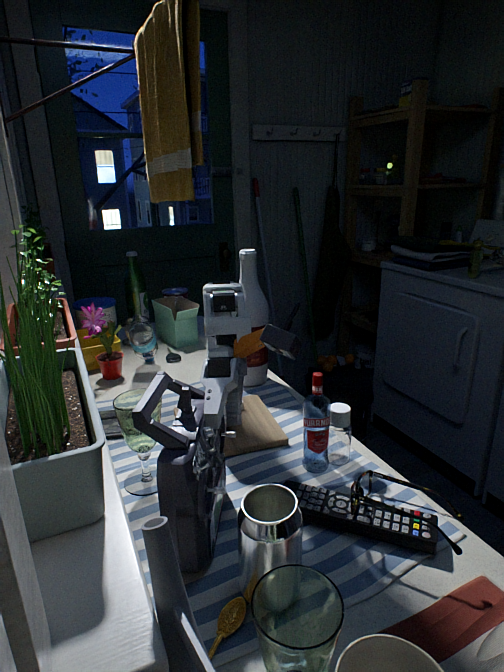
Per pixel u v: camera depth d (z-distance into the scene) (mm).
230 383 528
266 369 942
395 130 2591
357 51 2348
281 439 724
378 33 2369
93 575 354
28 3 1749
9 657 176
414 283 1985
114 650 298
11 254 932
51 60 1804
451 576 489
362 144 2525
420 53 2512
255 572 432
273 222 2432
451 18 2439
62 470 371
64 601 333
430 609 446
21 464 354
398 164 2380
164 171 841
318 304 2648
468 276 1767
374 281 2857
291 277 2584
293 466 678
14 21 1702
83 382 497
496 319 1642
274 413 831
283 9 2126
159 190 906
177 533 462
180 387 554
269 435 736
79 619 319
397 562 506
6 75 1754
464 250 1960
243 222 2338
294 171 2396
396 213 2772
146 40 826
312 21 2202
